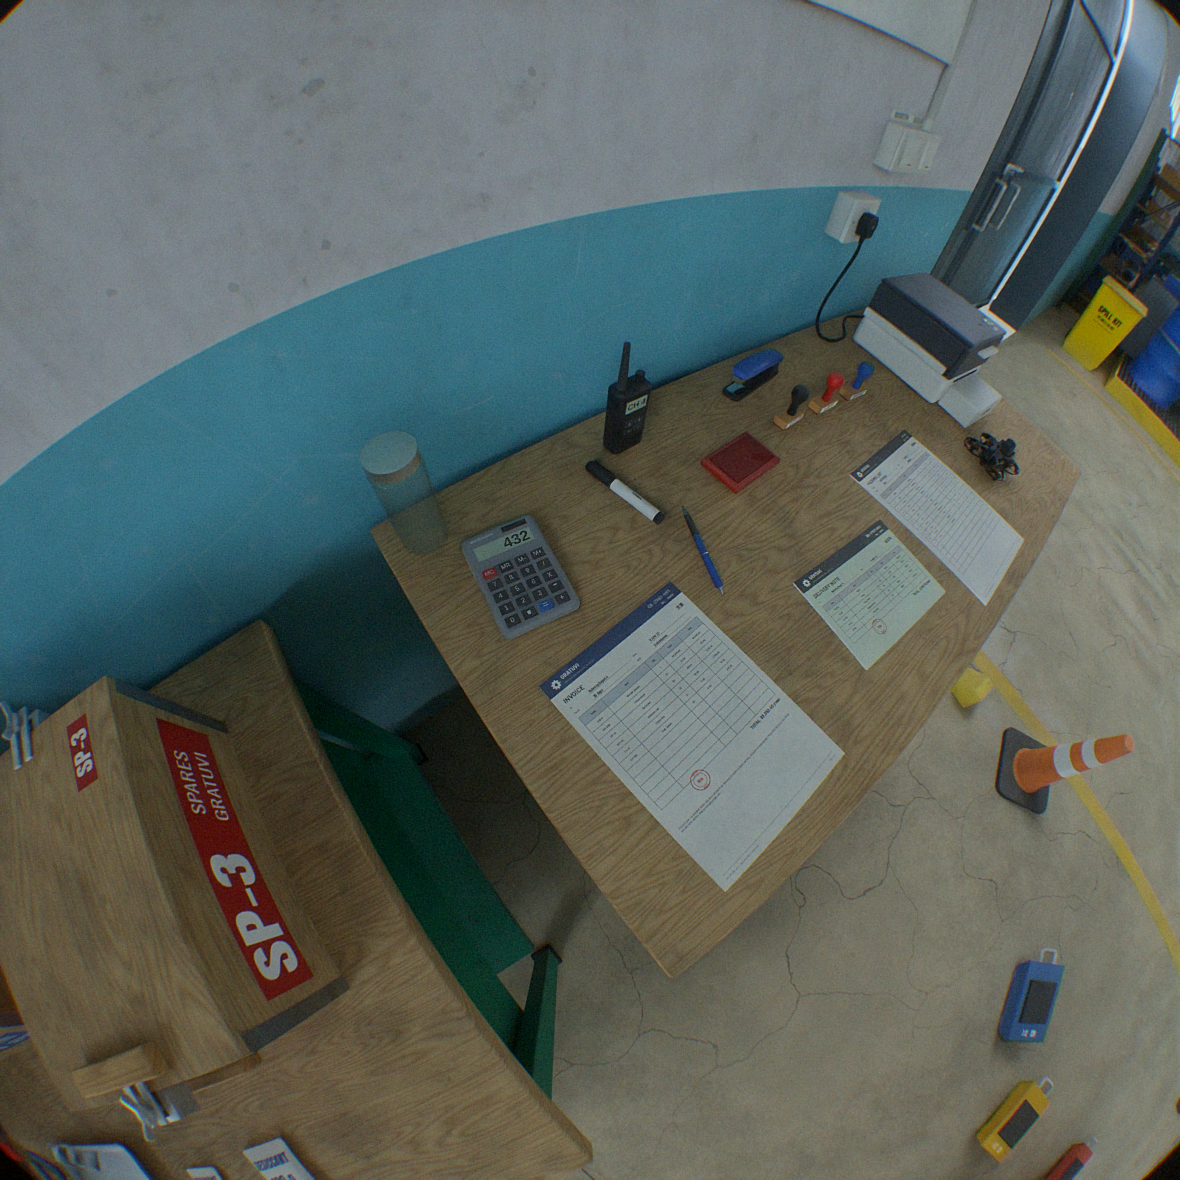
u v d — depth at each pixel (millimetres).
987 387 793
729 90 397
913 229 861
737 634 566
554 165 390
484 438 654
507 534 595
